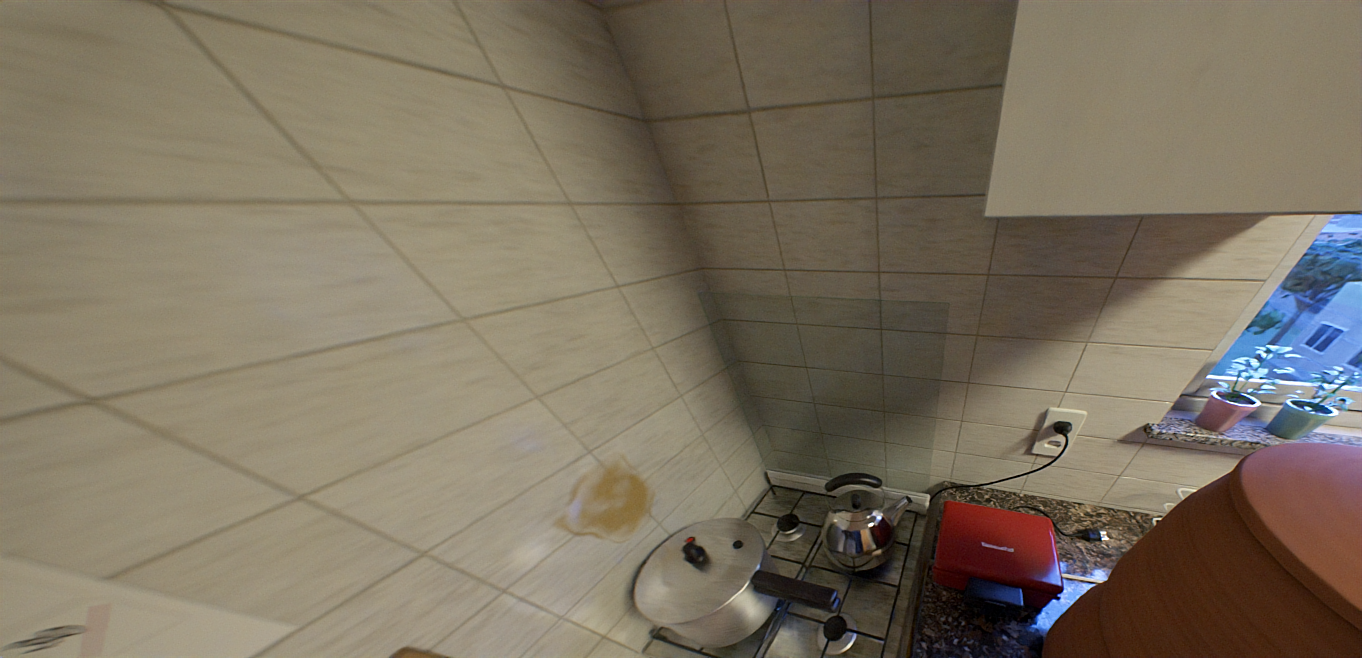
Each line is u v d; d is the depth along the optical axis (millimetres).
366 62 263
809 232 522
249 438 243
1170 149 180
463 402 345
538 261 385
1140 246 429
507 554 402
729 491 798
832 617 616
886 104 398
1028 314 522
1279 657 175
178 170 209
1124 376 551
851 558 646
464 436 350
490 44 324
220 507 237
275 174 237
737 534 566
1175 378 532
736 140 462
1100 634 338
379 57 269
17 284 178
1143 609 265
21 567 187
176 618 229
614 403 497
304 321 256
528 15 345
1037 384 601
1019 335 549
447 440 339
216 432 232
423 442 324
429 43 290
